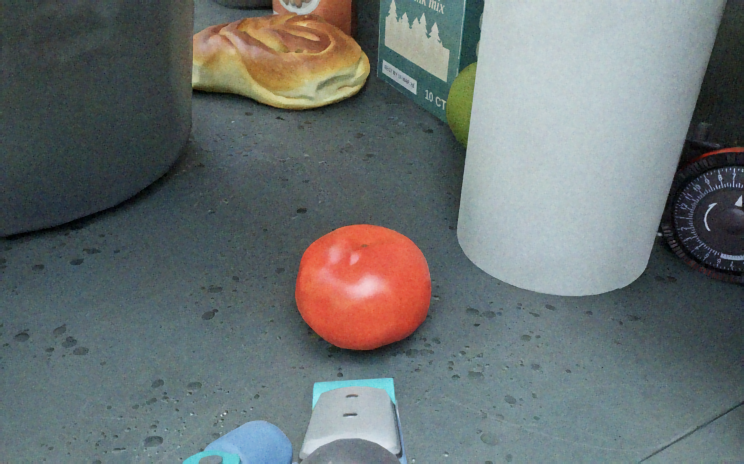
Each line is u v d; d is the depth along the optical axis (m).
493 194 0.338
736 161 0.340
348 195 0.425
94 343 0.304
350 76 0.539
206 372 0.291
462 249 0.379
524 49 0.296
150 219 0.393
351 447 0.088
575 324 0.328
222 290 0.340
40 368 0.290
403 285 0.277
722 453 0.265
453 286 0.350
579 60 0.285
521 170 0.320
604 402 0.286
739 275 0.355
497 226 0.343
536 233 0.331
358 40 0.696
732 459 0.263
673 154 0.322
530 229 0.331
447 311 0.333
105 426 0.265
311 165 0.458
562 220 0.324
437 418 0.275
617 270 0.344
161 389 0.282
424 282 0.285
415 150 0.483
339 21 0.638
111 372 0.289
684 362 0.308
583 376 0.298
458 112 0.451
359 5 0.778
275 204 0.413
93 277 0.344
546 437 0.269
